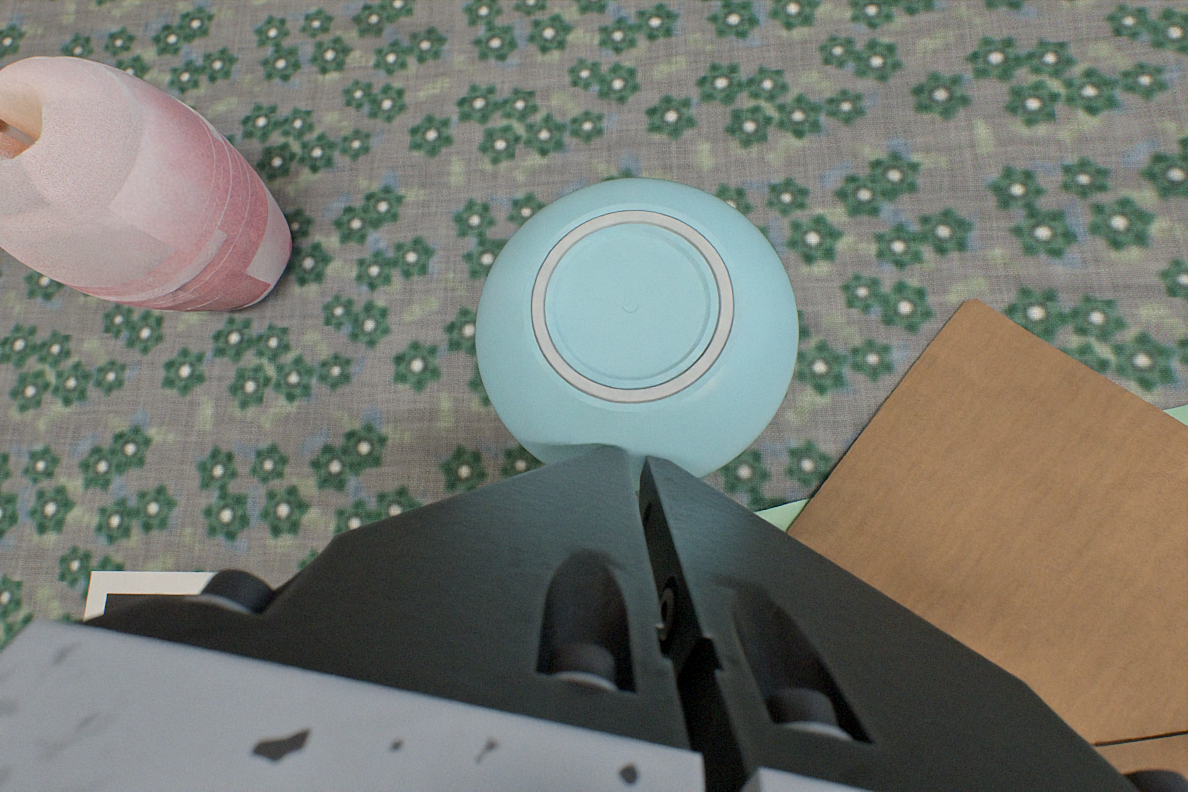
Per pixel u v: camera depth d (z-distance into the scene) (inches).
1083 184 7.84
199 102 10.15
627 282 4.18
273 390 8.85
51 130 5.80
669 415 3.95
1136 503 6.92
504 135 9.20
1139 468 6.99
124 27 10.72
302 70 9.99
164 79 10.36
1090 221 7.73
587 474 3.32
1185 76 7.95
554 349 4.10
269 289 8.76
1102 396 7.19
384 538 2.18
